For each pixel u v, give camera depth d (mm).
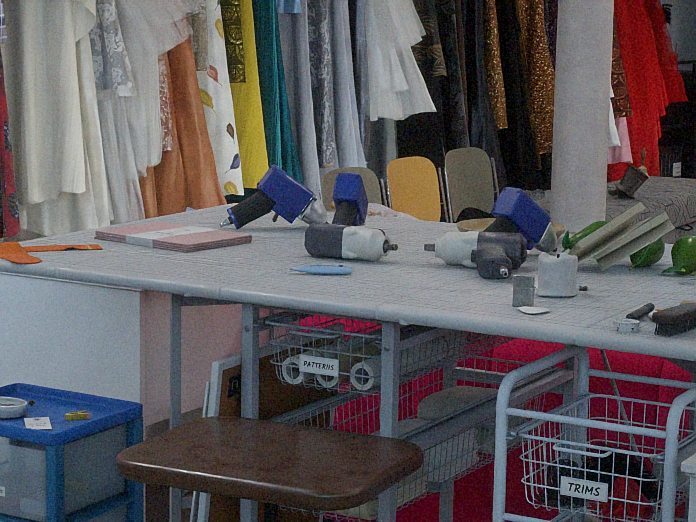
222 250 3594
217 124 7125
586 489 2878
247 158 7347
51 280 4483
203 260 3462
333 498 2673
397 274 3337
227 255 3530
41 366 4538
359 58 8074
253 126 7334
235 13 7189
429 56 8666
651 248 3451
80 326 4454
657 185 8828
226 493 2741
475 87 9157
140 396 4388
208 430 3019
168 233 3693
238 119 7333
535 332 2848
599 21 7312
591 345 2802
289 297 3088
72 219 6488
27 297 4531
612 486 2858
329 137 7843
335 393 3615
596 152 7404
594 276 3355
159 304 4441
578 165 7401
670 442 2775
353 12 8064
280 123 7524
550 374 3787
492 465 4411
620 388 4191
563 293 3114
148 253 3539
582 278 3330
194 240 3606
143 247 3616
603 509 2895
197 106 6828
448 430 3318
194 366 4605
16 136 6399
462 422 3369
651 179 9125
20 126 6357
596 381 4222
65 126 6322
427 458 3466
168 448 2899
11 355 4585
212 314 4655
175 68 6821
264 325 3275
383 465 2820
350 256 3470
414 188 6972
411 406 4506
